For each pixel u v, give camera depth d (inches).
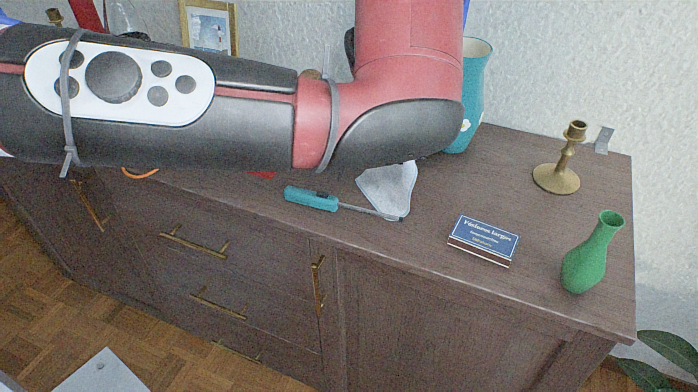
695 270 42.44
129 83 10.53
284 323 43.68
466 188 33.84
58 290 65.16
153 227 41.36
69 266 60.02
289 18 42.17
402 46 12.30
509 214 31.90
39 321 61.57
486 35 35.89
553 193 33.44
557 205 32.54
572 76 35.31
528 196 33.22
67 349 58.64
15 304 63.49
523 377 33.30
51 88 10.48
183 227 38.97
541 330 28.57
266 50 45.73
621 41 32.33
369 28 12.97
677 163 36.48
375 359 40.96
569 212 32.04
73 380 55.22
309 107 11.57
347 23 40.10
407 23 12.39
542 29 33.93
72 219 48.14
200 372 56.42
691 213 38.84
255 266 38.36
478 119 34.20
